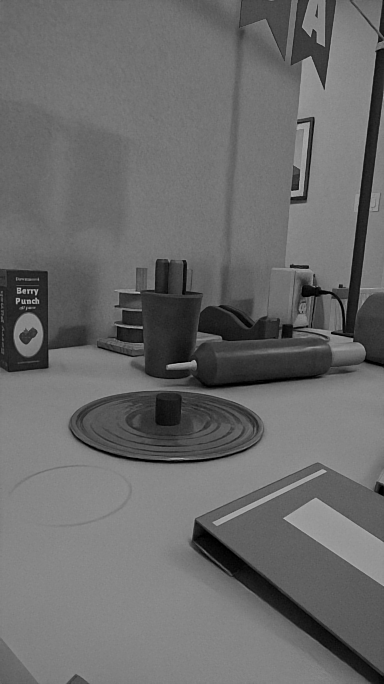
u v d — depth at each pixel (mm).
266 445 348
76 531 227
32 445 327
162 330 514
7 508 245
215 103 889
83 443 334
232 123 937
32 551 211
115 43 699
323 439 366
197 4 814
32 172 630
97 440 337
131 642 164
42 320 537
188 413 409
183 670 154
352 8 3071
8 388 461
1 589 186
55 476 283
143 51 741
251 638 168
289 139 1108
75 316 719
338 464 321
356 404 467
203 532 221
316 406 453
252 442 342
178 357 524
